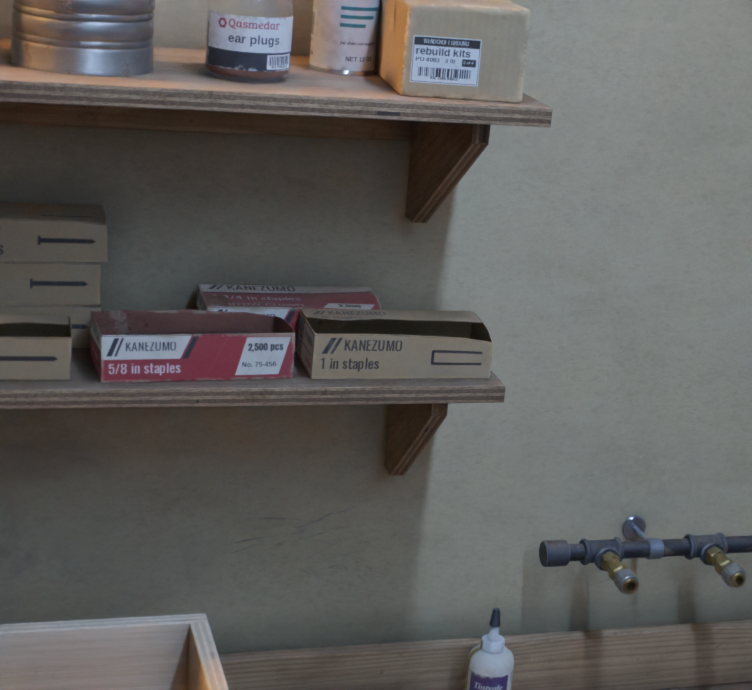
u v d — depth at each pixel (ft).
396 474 6.025
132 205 5.566
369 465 6.167
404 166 5.850
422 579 6.396
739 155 6.288
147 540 5.960
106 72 4.698
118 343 5.024
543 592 6.601
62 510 5.816
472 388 5.410
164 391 5.058
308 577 6.227
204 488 5.973
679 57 6.077
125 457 5.835
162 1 5.391
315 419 6.036
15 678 5.028
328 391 5.242
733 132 6.249
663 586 6.789
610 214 6.181
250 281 5.789
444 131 5.358
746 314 6.518
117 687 5.154
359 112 4.824
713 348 6.515
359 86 5.034
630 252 6.259
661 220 6.262
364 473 6.171
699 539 6.495
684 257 6.345
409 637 6.457
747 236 6.410
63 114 5.330
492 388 5.435
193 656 5.090
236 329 5.450
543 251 6.136
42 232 5.202
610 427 6.469
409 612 6.422
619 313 6.325
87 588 5.939
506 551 6.484
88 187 5.497
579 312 6.265
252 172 5.671
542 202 6.073
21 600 5.868
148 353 5.070
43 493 5.773
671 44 6.050
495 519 6.422
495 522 6.427
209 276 5.734
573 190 6.100
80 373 5.107
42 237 5.207
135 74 4.774
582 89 5.987
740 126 6.251
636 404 6.476
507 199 6.022
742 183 6.330
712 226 6.344
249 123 5.545
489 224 6.029
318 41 5.226
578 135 6.038
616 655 6.622
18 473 5.720
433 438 6.223
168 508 5.949
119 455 5.825
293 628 6.272
